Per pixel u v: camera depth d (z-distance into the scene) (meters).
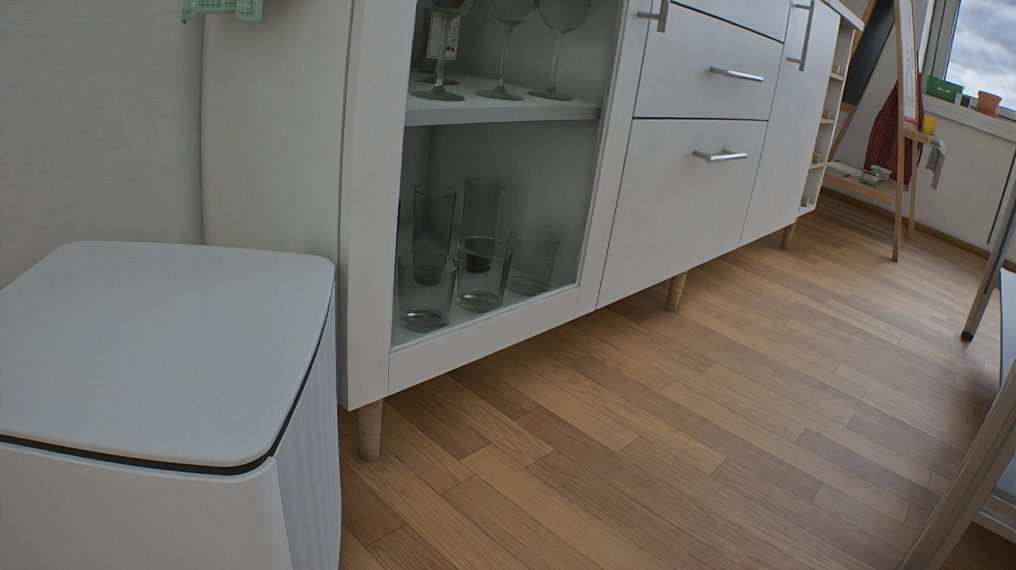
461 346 0.748
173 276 0.497
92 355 0.367
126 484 0.305
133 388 0.346
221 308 0.461
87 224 0.724
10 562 0.330
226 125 0.731
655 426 0.951
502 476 0.801
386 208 0.582
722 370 1.145
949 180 2.510
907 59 2.014
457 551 0.668
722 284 1.566
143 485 0.307
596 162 0.830
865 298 1.635
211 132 0.777
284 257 0.569
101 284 0.460
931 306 1.667
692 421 0.975
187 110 0.786
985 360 1.342
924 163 2.587
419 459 0.808
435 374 0.731
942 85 2.480
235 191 0.744
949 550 0.543
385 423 0.868
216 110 0.750
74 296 0.433
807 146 1.550
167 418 0.329
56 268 0.471
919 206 2.655
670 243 1.084
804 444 0.941
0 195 0.610
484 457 0.833
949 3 2.497
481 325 0.763
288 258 0.568
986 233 2.420
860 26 1.618
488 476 0.797
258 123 0.656
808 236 2.158
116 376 0.353
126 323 0.414
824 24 1.356
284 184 0.634
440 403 0.935
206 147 0.802
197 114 0.801
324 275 0.545
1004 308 1.052
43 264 0.473
